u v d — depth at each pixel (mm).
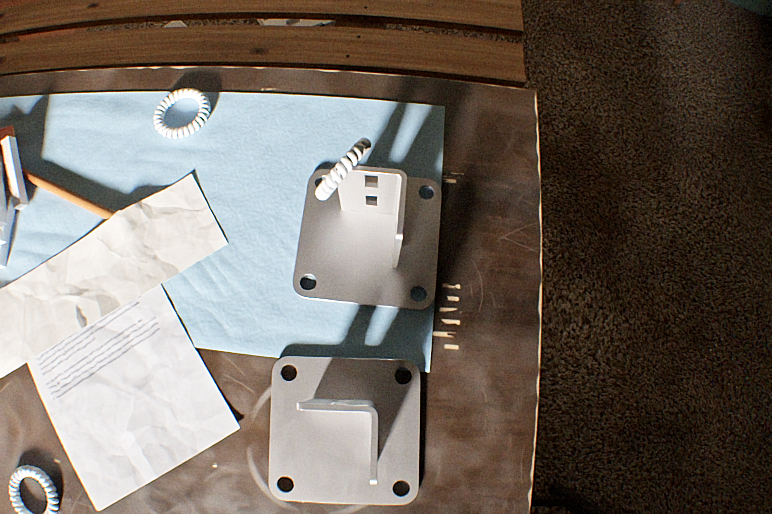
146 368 351
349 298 366
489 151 409
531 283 377
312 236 379
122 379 349
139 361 352
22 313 360
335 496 326
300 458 333
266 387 352
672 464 1169
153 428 340
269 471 330
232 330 362
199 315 365
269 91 423
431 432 345
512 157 408
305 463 332
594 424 1204
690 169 1425
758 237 1364
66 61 781
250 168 400
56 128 412
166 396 347
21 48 796
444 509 329
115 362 352
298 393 346
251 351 358
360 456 334
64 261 373
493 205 395
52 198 391
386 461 334
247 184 395
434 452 341
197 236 382
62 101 420
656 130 1462
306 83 426
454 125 415
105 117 414
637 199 1389
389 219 384
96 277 370
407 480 330
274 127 411
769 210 1394
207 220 386
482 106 421
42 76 432
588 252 1339
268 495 329
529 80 1500
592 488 1156
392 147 407
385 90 424
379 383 348
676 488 1149
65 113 416
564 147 1432
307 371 350
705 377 1238
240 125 411
